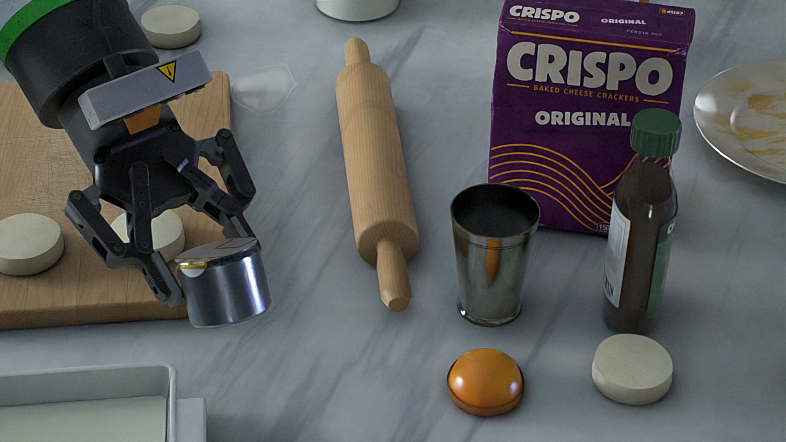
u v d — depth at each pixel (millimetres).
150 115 1002
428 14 1602
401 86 1484
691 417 1110
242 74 1500
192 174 1027
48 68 1008
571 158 1237
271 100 1460
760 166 1351
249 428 1097
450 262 1257
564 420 1106
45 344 1170
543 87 1203
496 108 1227
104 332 1182
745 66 1482
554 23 1171
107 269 1213
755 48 1549
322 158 1381
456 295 1222
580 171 1242
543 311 1207
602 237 1287
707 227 1299
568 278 1241
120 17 1032
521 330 1188
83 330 1184
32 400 1092
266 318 1197
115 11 1032
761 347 1173
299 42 1552
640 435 1094
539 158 1244
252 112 1443
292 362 1156
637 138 1080
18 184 1308
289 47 1544
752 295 1225
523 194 1169
